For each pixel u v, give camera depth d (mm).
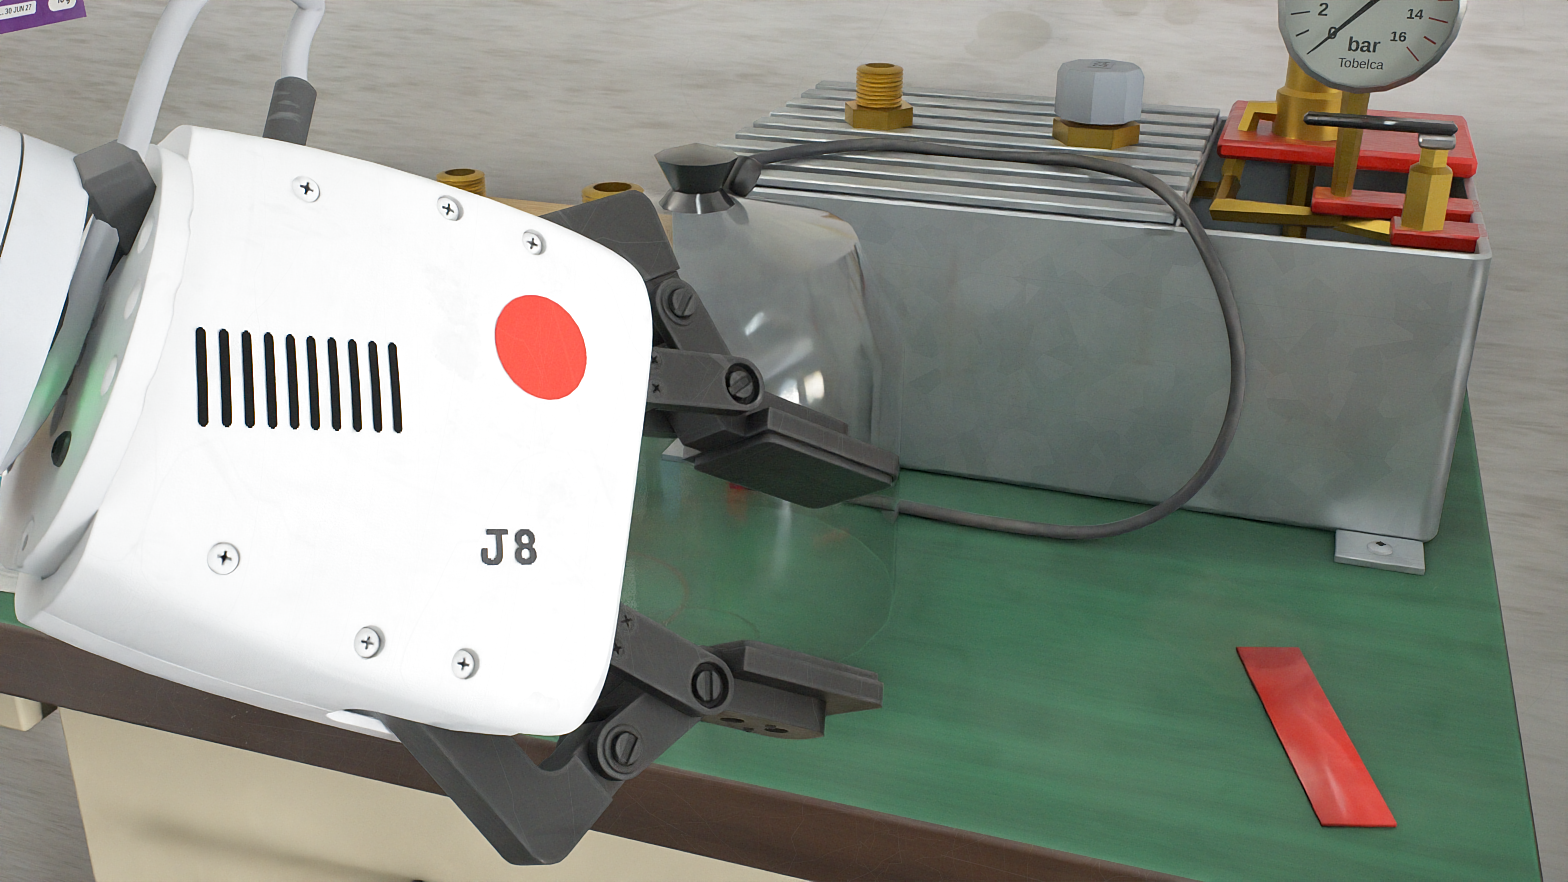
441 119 924
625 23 863
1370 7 559
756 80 851
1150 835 416
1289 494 575
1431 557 561
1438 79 739
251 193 265
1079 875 410
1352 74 571
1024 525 570
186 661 259
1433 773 442
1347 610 525
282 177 270
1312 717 464
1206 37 766
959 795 431
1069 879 411
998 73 806
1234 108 701
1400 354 543
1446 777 440
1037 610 524
